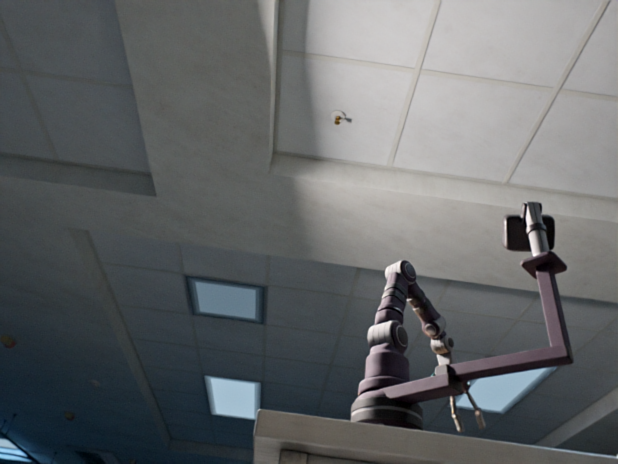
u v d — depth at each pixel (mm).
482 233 2796
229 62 2118
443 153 2583
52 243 3298
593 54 2092
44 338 4469
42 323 4238
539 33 2046
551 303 852
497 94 2285
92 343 4450
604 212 2656
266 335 4336
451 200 2620
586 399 4678
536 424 5277
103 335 4301
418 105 2373
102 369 4894
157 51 2112
